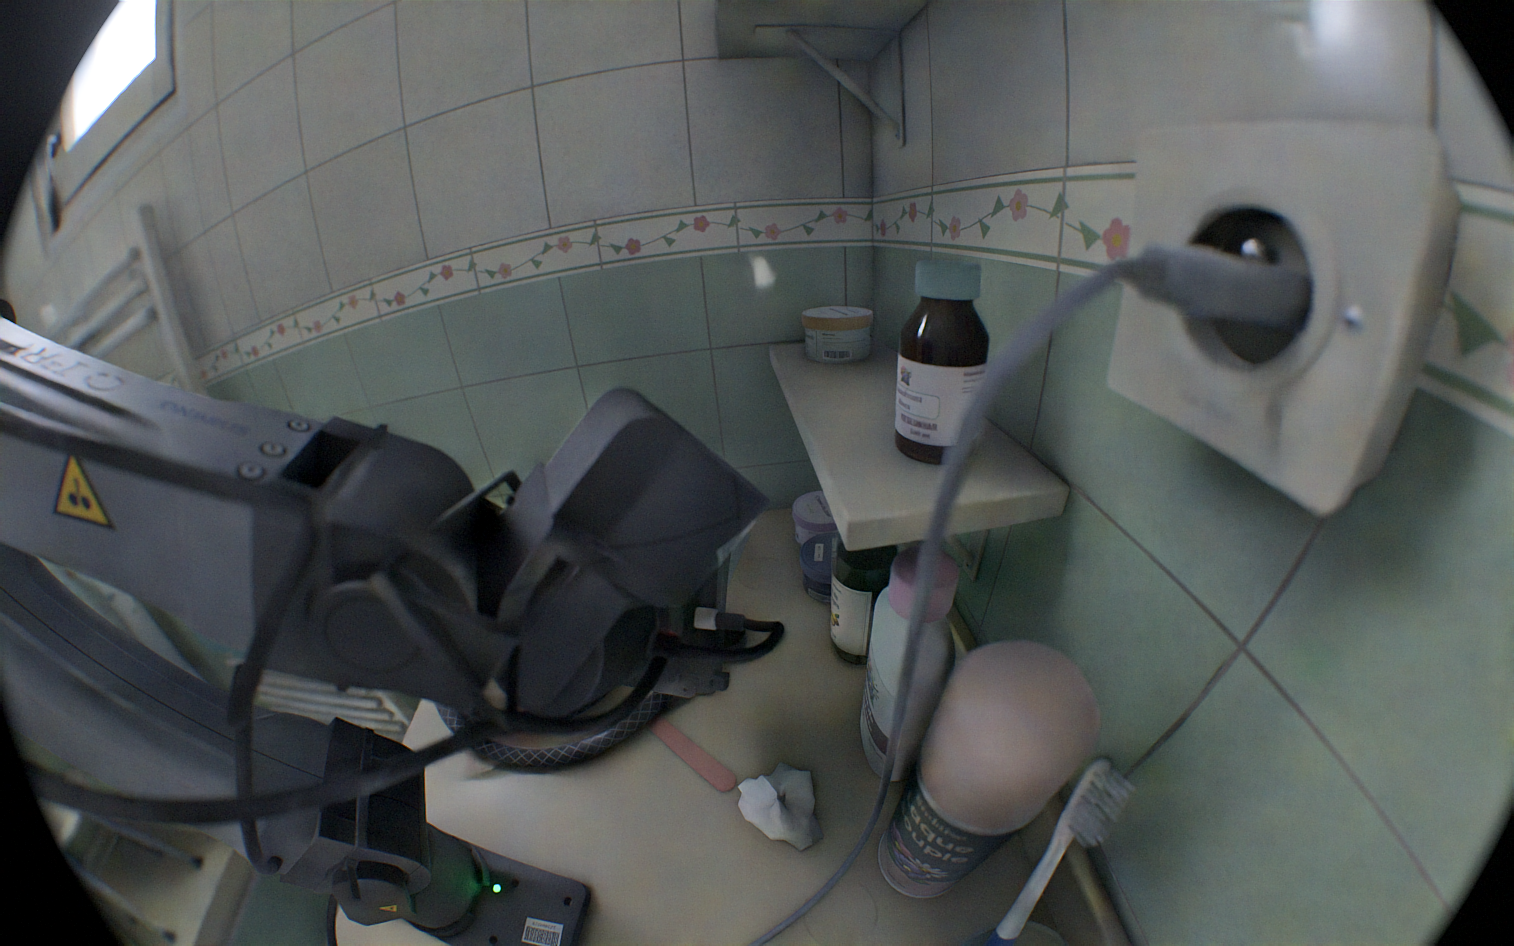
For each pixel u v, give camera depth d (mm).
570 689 137
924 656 205
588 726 127
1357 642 62
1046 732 106
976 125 214
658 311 444
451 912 157
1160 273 66
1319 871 52
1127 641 162
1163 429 139
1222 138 62
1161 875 117
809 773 256
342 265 351
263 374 382
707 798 264
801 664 364
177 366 289
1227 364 80
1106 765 110
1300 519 84
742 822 249
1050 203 175
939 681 202
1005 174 204
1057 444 208
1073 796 112
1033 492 198
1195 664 123
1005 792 108
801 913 192
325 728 137
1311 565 80
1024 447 238
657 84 331
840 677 349
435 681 100
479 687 109
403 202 338
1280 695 85
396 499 100
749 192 396
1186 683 127
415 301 391
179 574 57
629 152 361
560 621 136
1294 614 84
